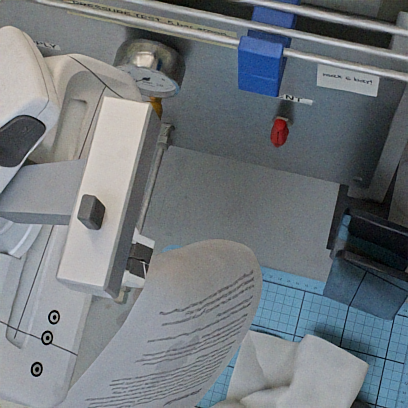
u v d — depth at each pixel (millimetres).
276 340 1105
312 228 1153
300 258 1143
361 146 1002
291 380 1092
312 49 838
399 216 1153
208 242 814
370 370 1099
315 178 1171
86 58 587
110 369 695
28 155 511
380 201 1147
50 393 575
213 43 872
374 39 1175
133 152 475
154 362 728
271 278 1134
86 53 958
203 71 931
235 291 785
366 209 1151
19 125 495
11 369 556
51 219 501
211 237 1154
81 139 591
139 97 624
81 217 451
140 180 484
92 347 1121
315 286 1129
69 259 466
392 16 1155
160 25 729
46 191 496
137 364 712
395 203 1158
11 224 562
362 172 1067
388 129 949
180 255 724
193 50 895
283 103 953
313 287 1129
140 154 476
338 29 1174
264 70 708
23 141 503
